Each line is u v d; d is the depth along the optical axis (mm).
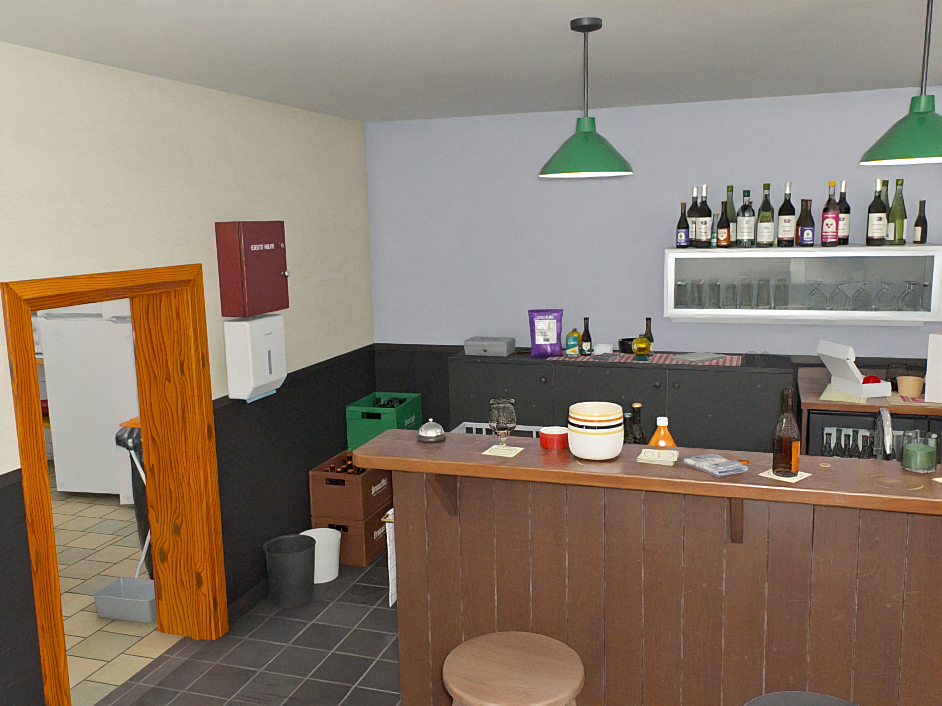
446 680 1895
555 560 2495
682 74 3386
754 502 2285
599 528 2435
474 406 4539
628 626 2457
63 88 2755
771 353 4351
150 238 3162
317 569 4108
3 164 2546
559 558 2490
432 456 2361
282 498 4112
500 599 2573
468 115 4597
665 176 4372
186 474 3487
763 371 4041
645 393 4236
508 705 1790
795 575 2283
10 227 2575
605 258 4538
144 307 3431
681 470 2185
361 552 4286
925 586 2186
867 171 4079
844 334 4228
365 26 2400
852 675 2286
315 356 4379
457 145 4693
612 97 4012
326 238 4454
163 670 3376
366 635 3608
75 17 2246
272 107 3926
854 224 4133
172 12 2204
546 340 4446
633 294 4522
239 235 3503
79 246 2834
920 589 2190
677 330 4481
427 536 2617
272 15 2251
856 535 2217
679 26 2500
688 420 4191
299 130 4161
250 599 3866
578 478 2201
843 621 2264
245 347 3582
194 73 3118
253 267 3582
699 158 4306
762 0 2218
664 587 2404
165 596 3642
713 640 2384
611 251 4522
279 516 4092
